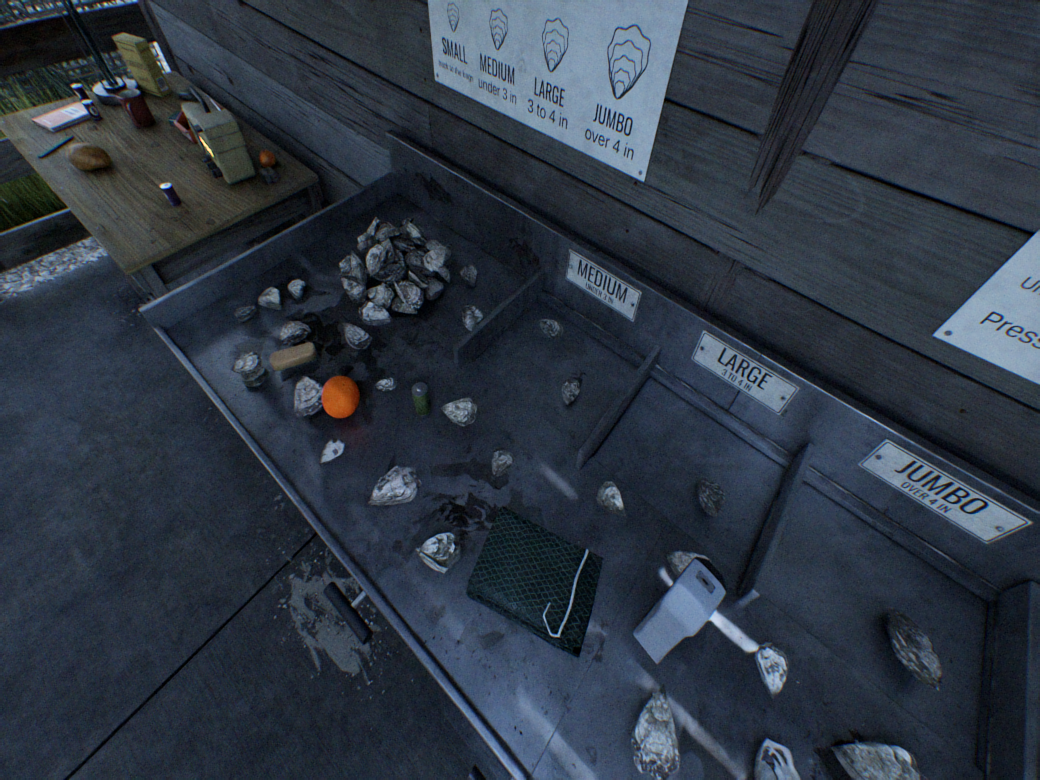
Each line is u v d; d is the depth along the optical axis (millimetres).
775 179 702
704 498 821
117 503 1721
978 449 717
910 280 658
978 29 504
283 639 1481
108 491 1746
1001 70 508
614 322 1033
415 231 1115
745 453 911
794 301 782
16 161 2105
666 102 753
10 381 2016
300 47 1396
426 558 718
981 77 520
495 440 882
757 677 669
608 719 631
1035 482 693
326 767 1303
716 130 723
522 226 1071
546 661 668
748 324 864
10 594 1532
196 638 1474
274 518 1712
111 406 1965
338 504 792
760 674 667
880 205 635
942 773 619
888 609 751
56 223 2299
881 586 772
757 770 595
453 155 1179
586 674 661
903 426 772
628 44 742
